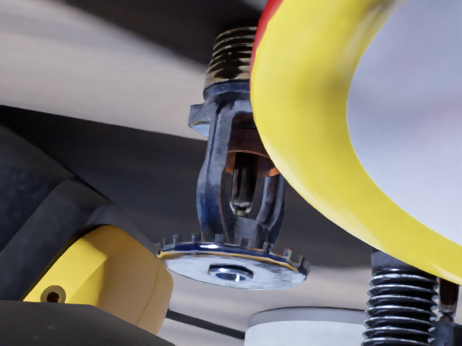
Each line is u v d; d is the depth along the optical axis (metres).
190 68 0.292
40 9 0.273
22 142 0.324
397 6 0.148
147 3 0.263
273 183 0.270
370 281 0.280
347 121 0.186
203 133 0.269
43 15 0.276
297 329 0.497
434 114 0.205
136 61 0.293
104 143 0.350
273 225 0.265
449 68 0.196
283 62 0.162
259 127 0.186
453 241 0.234
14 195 0.316
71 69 0.303
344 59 0.162
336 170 0.201
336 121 0.184
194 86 0.302
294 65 0.162
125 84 0.307
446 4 0.171
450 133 0.212
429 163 0.215
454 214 0.229
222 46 0.264
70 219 0.310
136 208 0.405
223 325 0.556
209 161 0.252
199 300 0.516
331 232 0.400
